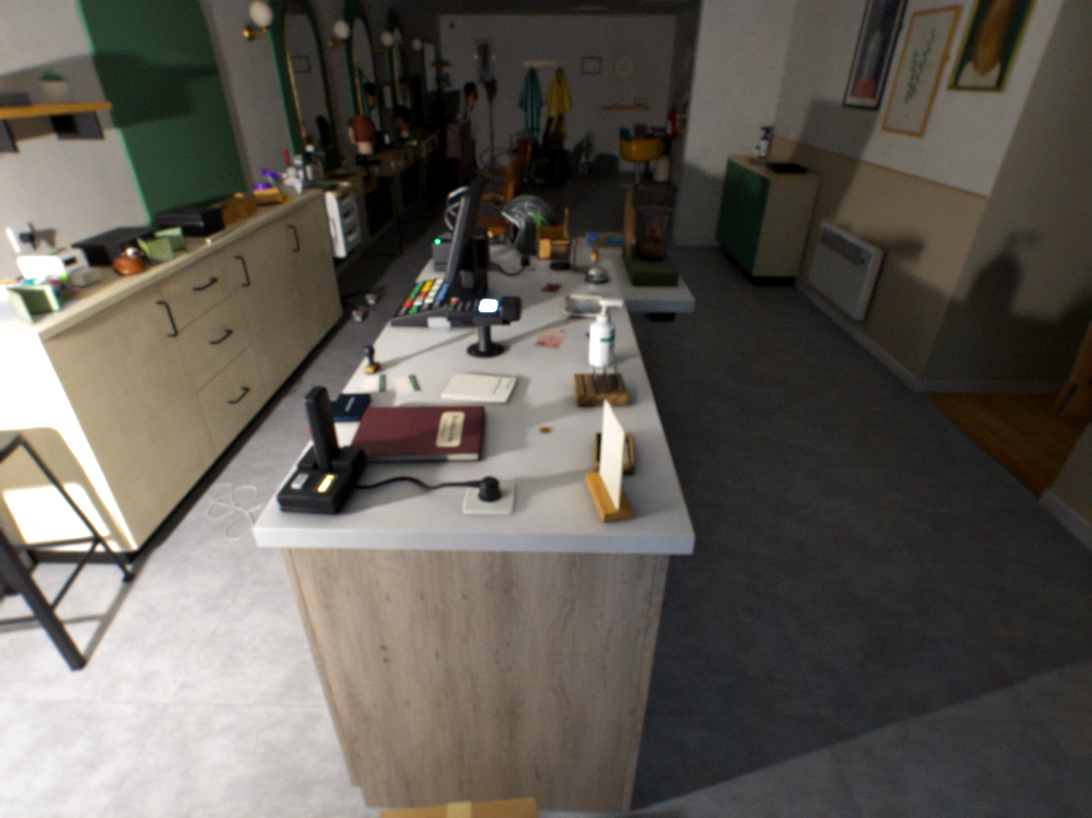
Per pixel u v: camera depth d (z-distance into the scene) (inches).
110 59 93.34
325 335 149.60
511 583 38.87
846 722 61.64
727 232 209.91
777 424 113.84
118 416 75.08
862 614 73.95
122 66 95.95
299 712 62.44
